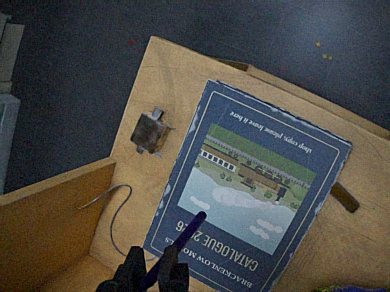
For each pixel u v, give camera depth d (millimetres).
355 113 1170
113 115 1529
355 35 1125
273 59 1249
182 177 546
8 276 453
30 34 1646
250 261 526
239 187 515
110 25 1470
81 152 1625
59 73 1608
